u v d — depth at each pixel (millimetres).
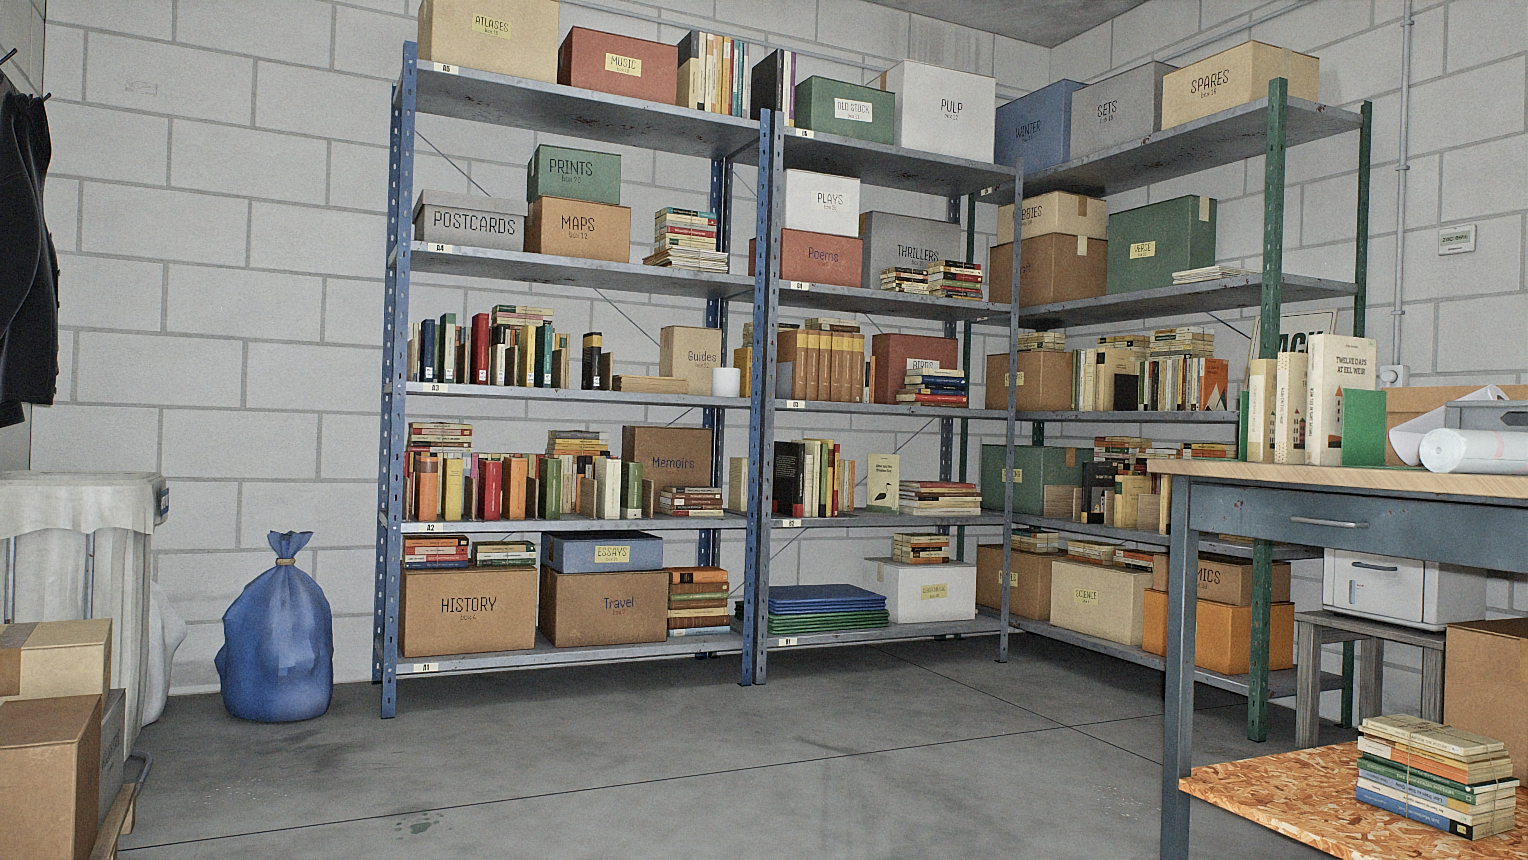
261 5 3116
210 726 2754
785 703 3180
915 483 3796
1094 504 3651
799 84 3616
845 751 2722
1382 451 1782
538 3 3104
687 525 3279
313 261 3191
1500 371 2777
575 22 3551
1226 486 1870
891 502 3794
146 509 2203
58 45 2889
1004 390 4135
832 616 3585
